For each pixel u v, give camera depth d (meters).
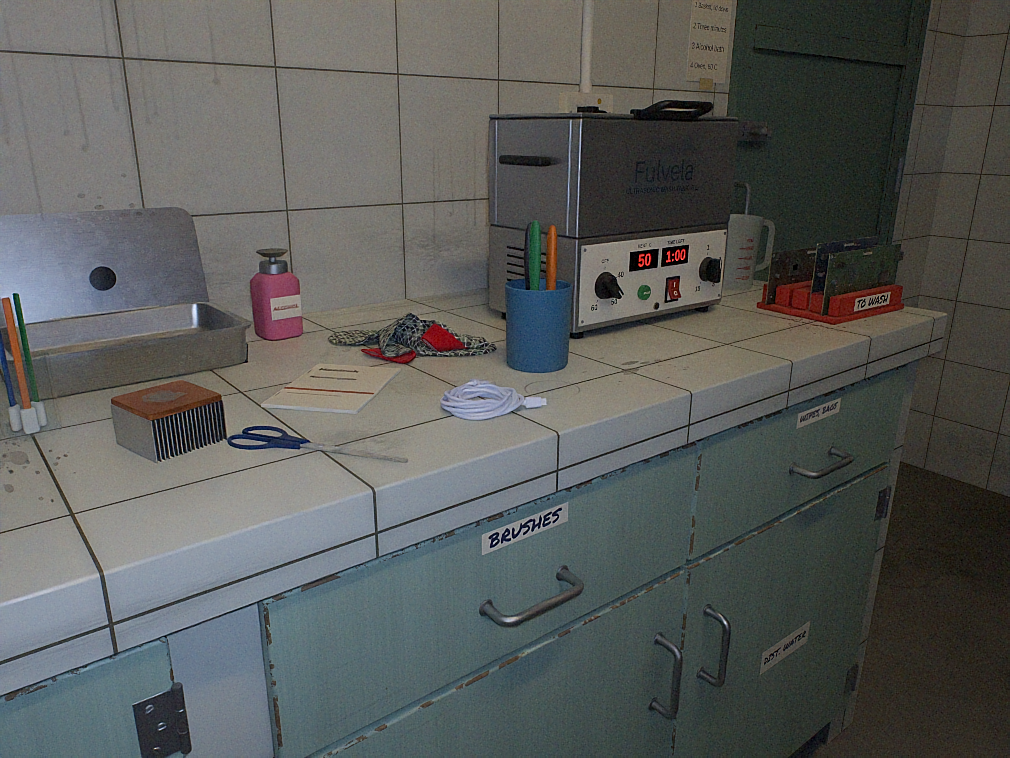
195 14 1.001
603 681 0.897
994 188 2.331
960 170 2.396
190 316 1.032
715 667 1.059
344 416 0.769
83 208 0.976
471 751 0.781
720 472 0.943
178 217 1.046
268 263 1.023
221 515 0.570
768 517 1.047
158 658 0.543
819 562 1.183
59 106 0.933
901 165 2.260
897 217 2.334
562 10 1.364
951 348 2.516
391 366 0.933
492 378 0.891
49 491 0.606
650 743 1.000
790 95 1.875
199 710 0.599
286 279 1.031
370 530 0.622
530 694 0.818
